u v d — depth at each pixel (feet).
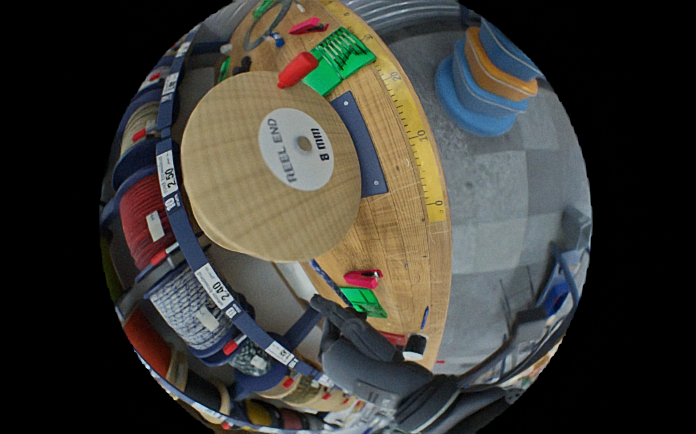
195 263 0.592
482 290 3.245
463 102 1.437
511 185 1.927
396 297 1.096
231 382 0.953
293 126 0.394
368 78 0.522
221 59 0.825
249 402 0.699
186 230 0.568
